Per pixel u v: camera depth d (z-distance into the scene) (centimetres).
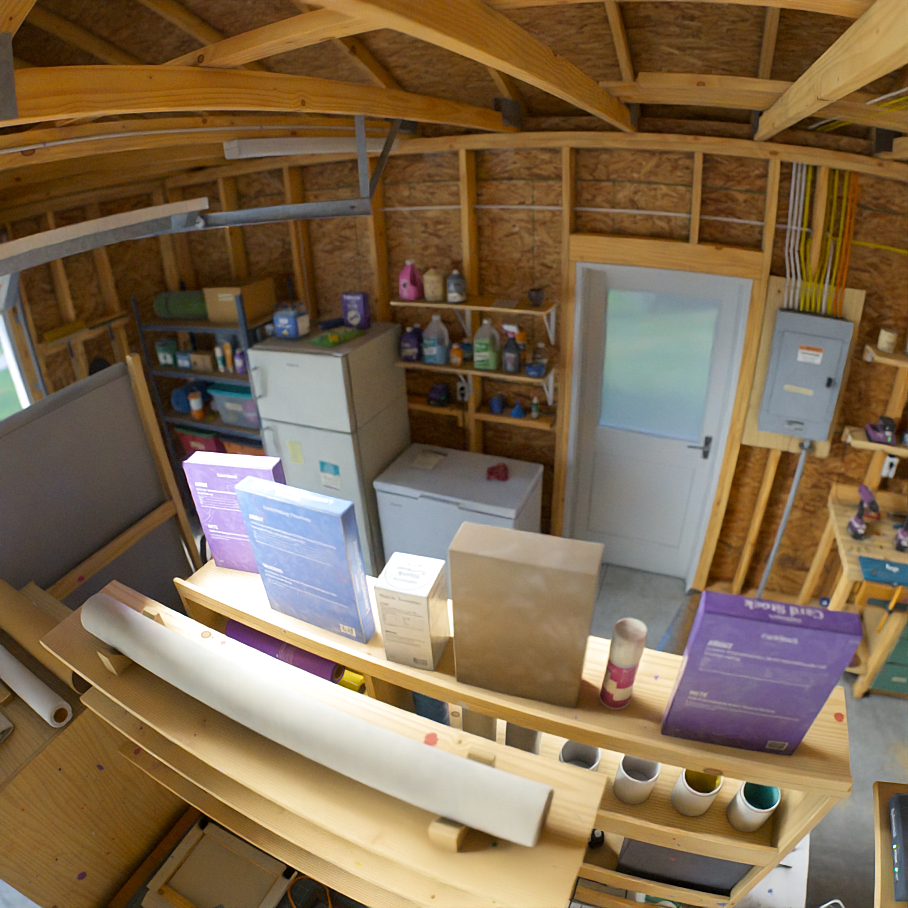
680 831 85.1
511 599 78.2
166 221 176.2
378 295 334.9
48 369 322.4
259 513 95.2
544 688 85.5
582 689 89.1
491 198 291.8
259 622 104.5
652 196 256.7
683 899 97.1
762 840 84.0
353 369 293.4
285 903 118.2
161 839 134.8
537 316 314.6
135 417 196.0
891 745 219.2
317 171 325.1
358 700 85.9
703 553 323.9
